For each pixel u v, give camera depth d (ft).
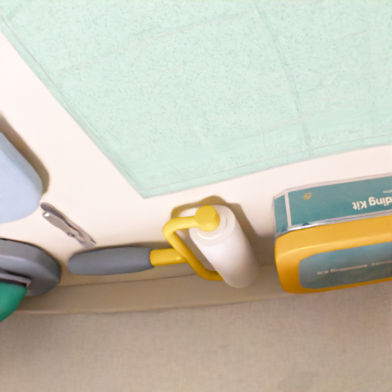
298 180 1.076
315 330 1.341
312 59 0.732
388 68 0.730
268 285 1.453
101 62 0.744
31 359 1.619
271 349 1.355
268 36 0.695
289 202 1.078
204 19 0.669
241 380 1.321
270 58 0.737
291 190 1.098
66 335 1.642
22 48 0.698
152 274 1.595
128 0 0.633
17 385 1.557
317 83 0.782
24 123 0.901
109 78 0.779
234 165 0.999
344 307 1.352
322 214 1.022
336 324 1.327
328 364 1.253
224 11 0.654
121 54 0.733
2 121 0.892
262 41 0.705
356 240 0.959
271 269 1.485
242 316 1.463
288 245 1.017
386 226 0.949
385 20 0.636
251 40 0.704
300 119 0.866
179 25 0.680
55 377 1.534
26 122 0.899
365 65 0.731
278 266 1.077
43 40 0.687
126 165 1.004
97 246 1.410
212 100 0.832
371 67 0.734
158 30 0.689
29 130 0.922
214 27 0.683
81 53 0.722
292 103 0.831
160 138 0.928
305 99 0.820
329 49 0.709
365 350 1.234
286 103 0.832
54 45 0.699
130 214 1.229
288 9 0.642
